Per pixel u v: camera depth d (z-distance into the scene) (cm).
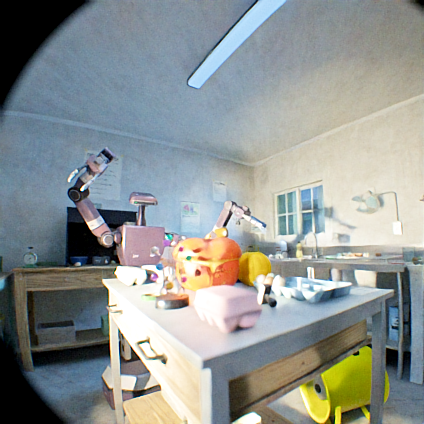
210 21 140.0
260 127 285.7
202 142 323.2
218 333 45.6
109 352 226.9
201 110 245.9
